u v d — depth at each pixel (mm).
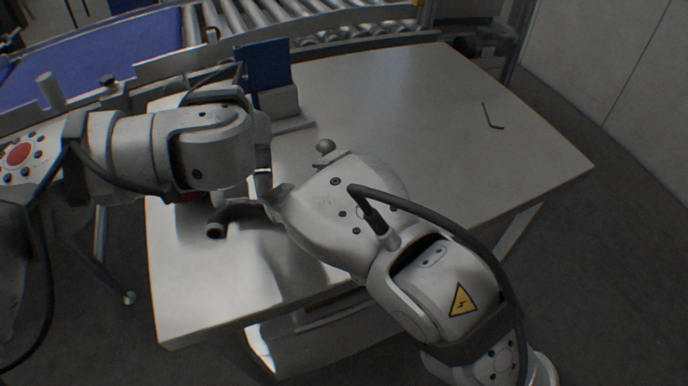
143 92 689
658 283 1291
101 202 190
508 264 1400
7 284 142
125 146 185
